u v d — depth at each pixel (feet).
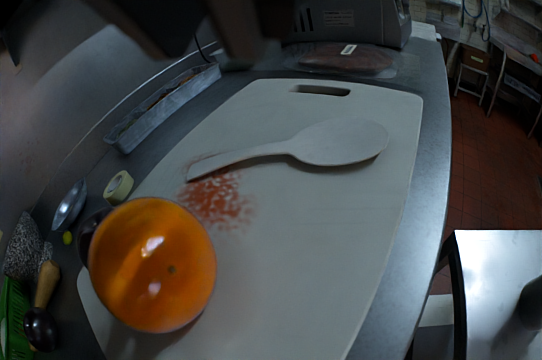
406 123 0.621
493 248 0.790
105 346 0.372
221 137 0.776
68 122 0.903
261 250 0.466
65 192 1.034
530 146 3.686
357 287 0.379
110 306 0.218
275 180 0.578
